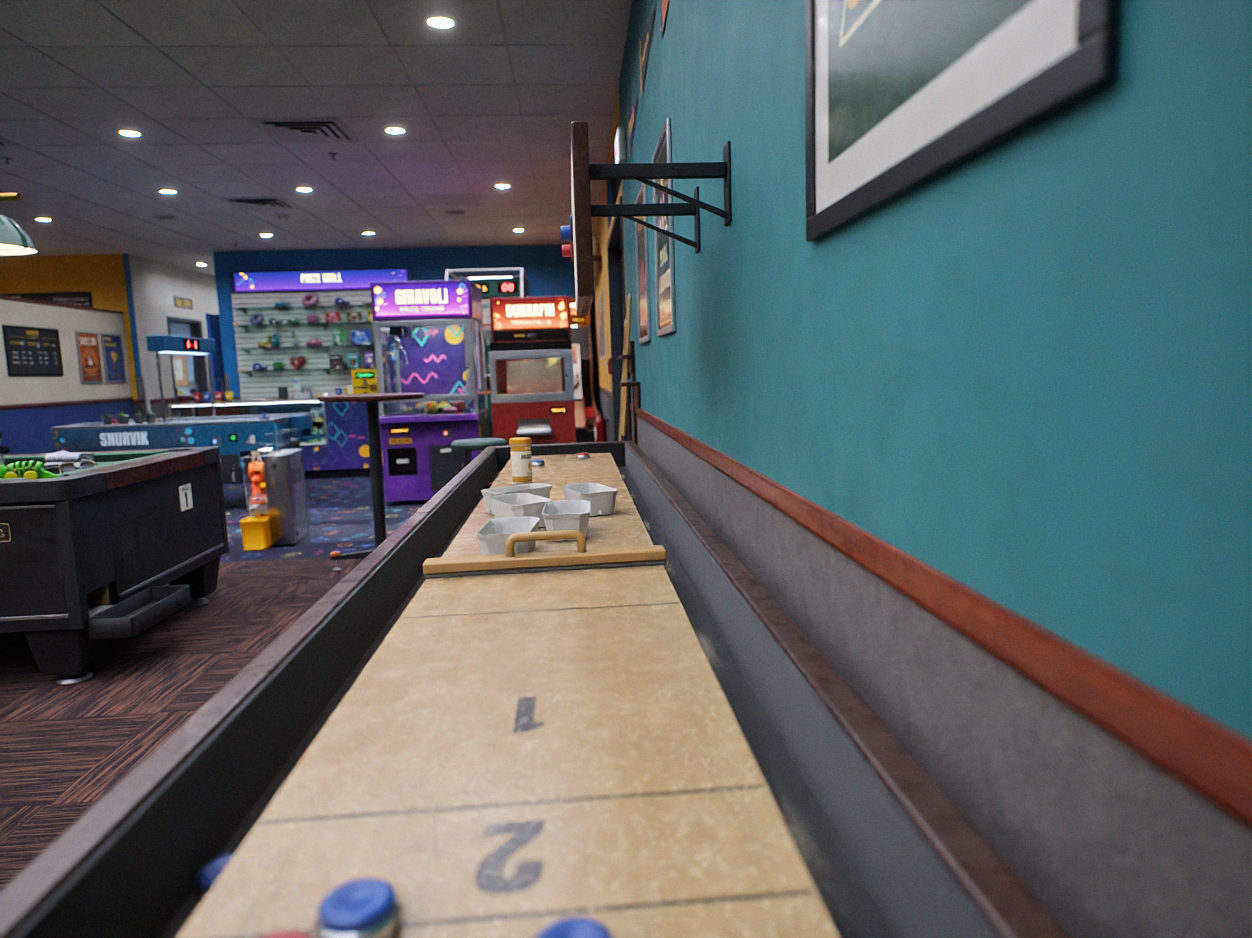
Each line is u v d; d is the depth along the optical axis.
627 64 4.329
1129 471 0.538
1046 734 0.648
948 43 0.748
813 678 0.895
